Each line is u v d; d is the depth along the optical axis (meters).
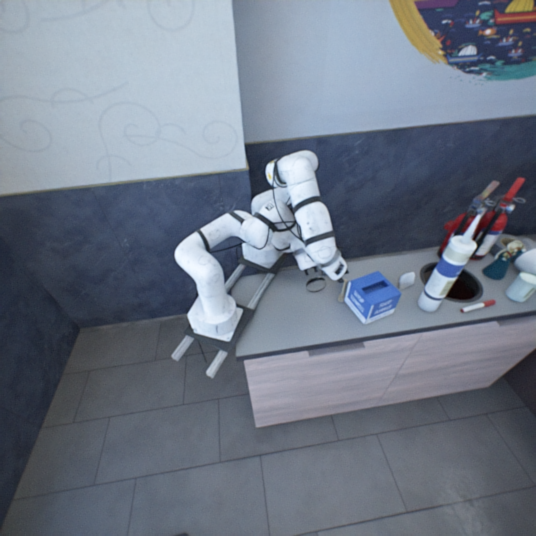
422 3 1.310
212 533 1.181
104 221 1.443
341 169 1.819
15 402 1.379
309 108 1.551
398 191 2.001
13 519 1.244
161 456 1.395
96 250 1.557
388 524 1.176
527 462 1.308
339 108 1.573
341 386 1.206
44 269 1.594
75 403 1.607
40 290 1.646
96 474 1.352
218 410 1.542
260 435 1.443
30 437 1.440
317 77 1.454
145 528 1.202
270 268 1.110
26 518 1.245
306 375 1.079
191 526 1.200
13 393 1.374
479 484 1.258
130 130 1.183
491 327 1.026
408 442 1.389
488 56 1.502
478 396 1.533
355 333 0.905
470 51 1.473
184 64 1.057
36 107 1.082
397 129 1.691
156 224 1.499
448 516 1.186
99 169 1.273
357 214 2.090
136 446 1.432
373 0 1.277
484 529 1.152
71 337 1.874
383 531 1.161
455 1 1.322
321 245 0.733
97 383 1.688
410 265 1.122
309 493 1.263
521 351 1.229
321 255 0.743
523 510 1.188
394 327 0.914
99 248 1.551
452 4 1.328
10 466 1.307
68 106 1.094
